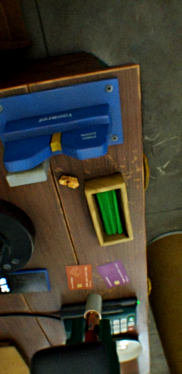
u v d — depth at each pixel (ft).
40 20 3.299
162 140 4.429
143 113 4.123
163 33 3.487
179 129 4.335
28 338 2.088
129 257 1.589
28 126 0.893
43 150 0.765
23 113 0.997
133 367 2.626
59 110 1.002
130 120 1.077
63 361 0.222
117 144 1.137
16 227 1.222
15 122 0.970
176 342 4.082
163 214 5.434
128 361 2.525
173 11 3.349
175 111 4.146
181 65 3.745
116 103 1.005
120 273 1.671
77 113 0.938
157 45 3.568
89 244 1.491
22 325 1.961
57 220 1.366
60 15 3.275
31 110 0.993
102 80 0.954
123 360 2.340
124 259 1.596
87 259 1.567
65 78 0.962
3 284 1.589
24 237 1.263
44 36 3.406
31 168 0.744
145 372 2.736
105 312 1.755
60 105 0.991
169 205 5.302
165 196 5.154
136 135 1.119
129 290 1.799
